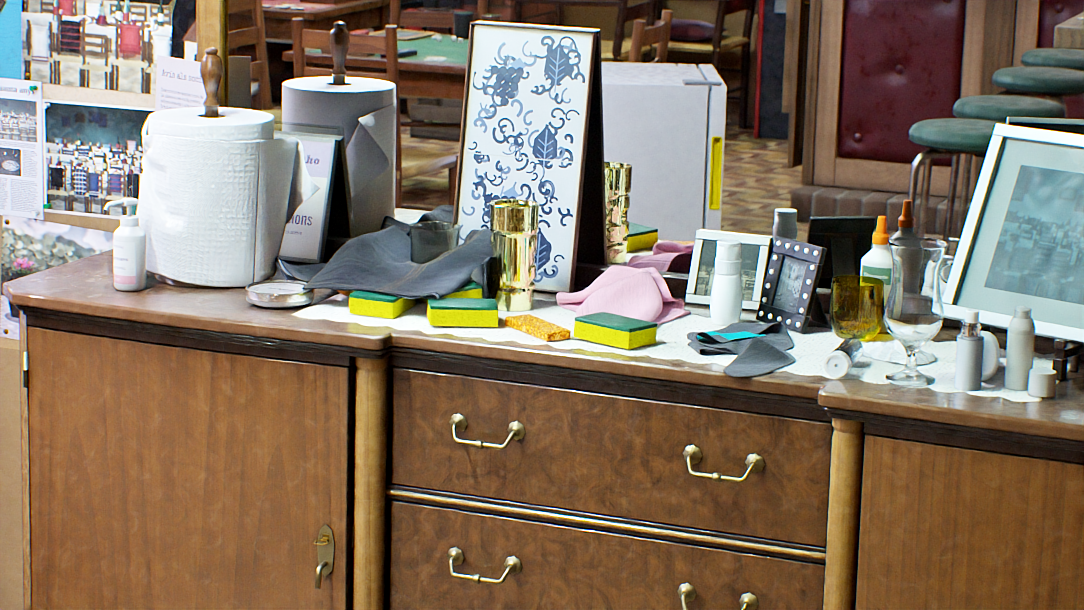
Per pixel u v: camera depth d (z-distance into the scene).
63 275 4.060
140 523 3.944
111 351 3.907
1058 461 3.372
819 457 3.544
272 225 4.034
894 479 3.468
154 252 4.002
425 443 3.777
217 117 4.023
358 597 3.829
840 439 3.491
